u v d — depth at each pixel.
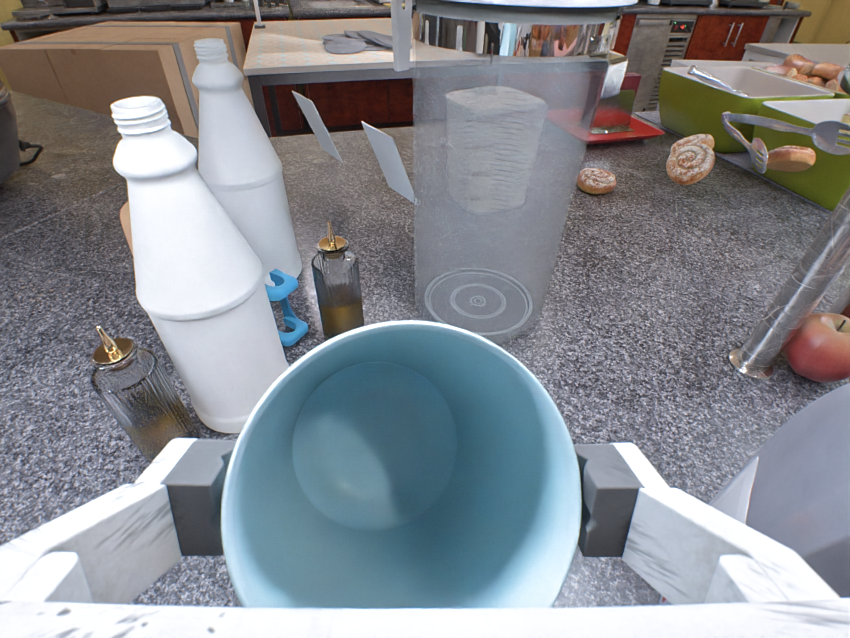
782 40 3.724
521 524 0.108
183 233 0.268
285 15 2.678
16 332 0.469
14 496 0.331
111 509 0.073
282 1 2.889
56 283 0.537
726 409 0.405
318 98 3.026
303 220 0.662
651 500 0.081
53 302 0.509
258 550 0.091
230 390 0.342
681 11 3.232
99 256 0.583
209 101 0.404
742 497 0.228
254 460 0.095
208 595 0.284
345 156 0.857
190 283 0.280
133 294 0.522
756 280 0.563
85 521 0.070
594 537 0.087
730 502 0.242
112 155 0.854
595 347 0.466
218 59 0.391
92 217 0.664
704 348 0.467
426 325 0.088
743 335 0.483
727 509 0.241
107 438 0.372
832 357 0.391
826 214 0.711
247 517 0.089
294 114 3.097
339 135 0.947
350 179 0.776
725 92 0.835
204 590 0.286
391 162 0.567
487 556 0.113
